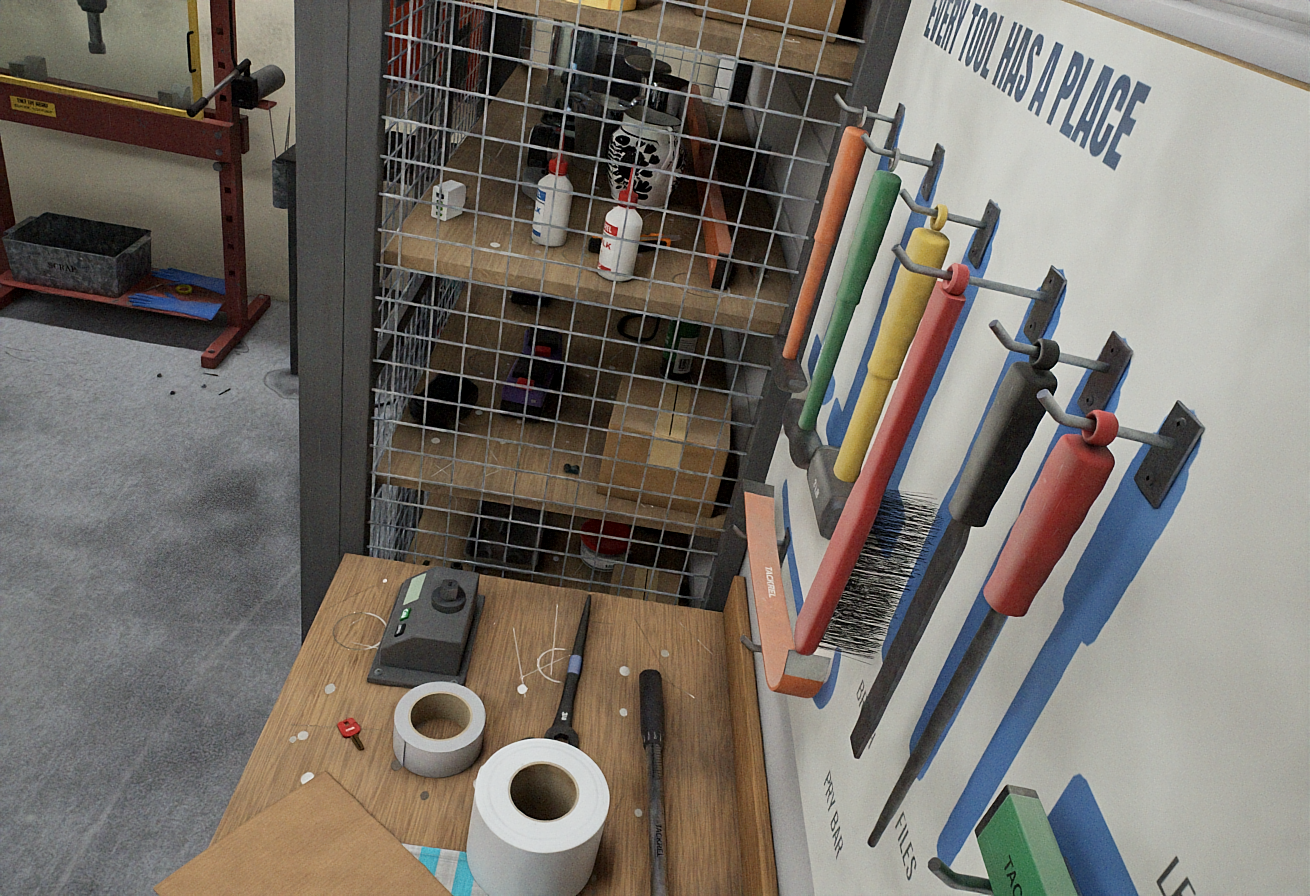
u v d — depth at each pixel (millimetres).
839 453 848
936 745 672
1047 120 663
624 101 1820
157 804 2070
